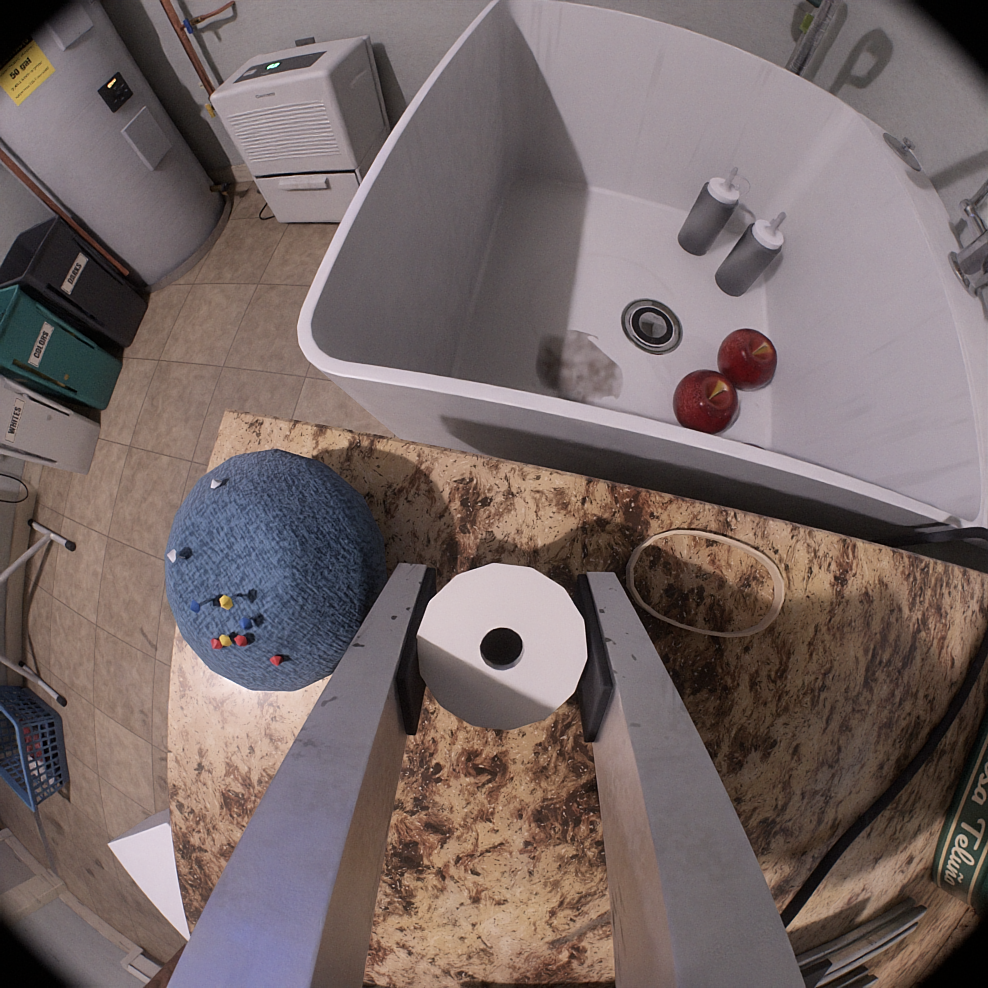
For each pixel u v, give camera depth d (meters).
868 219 0.302
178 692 0.112
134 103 0.572
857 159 0.293
